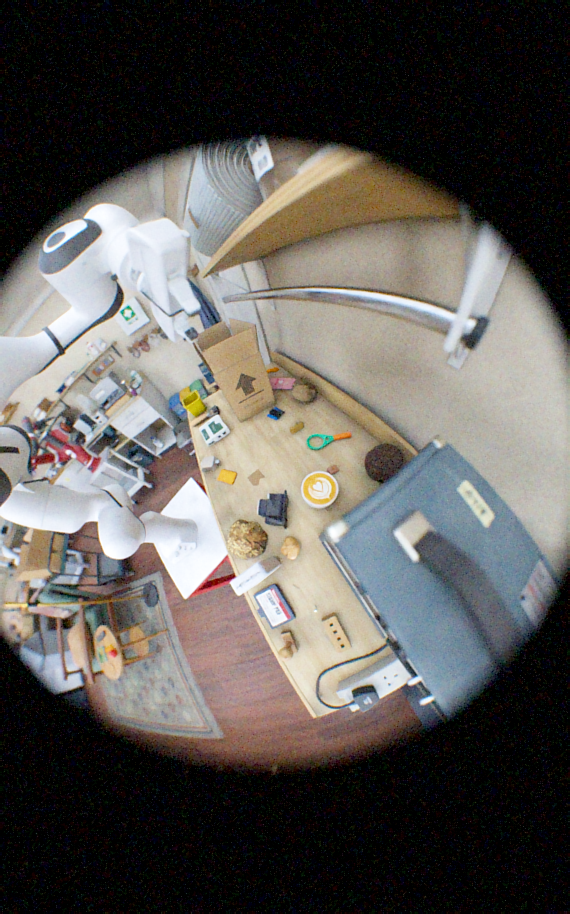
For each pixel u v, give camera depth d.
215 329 0.596
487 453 0.177
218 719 0.431
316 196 0.053
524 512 0.116
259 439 0.592
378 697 0.110
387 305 0.104
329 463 0.472
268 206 0.075
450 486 0.109
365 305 0.124
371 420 0.439
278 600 0.307
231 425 0.673
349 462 0.456
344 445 0.488
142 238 0.065
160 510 1.639
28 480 0.160
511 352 0.082
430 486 0.116
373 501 0.129
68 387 1.080
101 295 0.141
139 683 0.601
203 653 0.796
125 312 1.028
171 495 1.705
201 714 0.454
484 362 0.126
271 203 0.070
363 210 0.074
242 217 0.137
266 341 0.841
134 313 1.084
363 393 0.453
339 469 0.454
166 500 1.688
